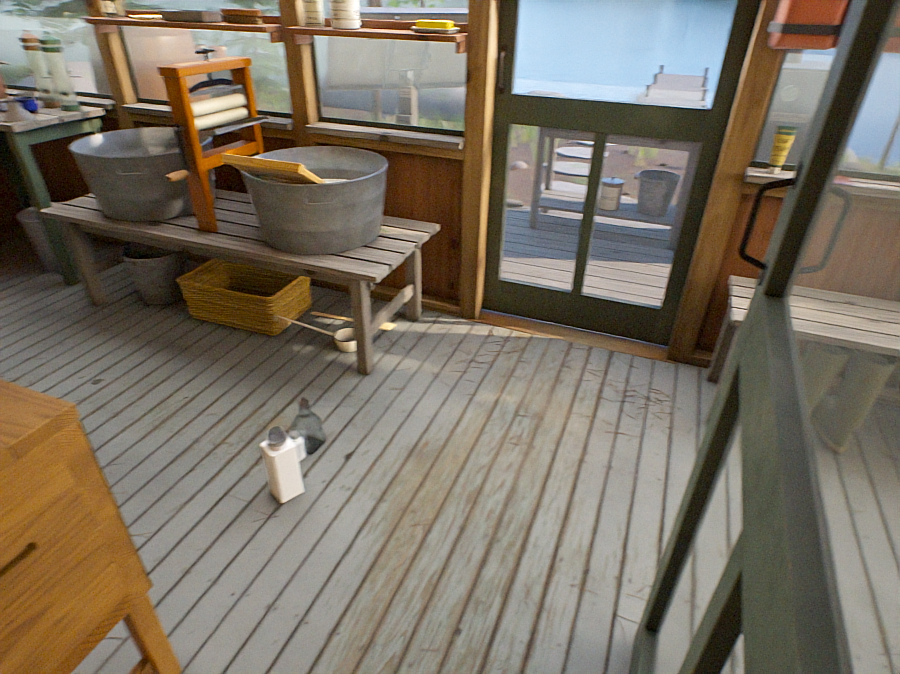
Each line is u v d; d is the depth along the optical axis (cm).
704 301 218.1
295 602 140.9
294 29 214.2
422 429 196.9
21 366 224.9
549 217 381.9
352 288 203.9
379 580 146.8
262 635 133.7
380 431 195.8
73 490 89.5
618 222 375.9
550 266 314.4
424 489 173.6
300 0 220.8
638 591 145.1
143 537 156.7
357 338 215.3
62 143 314.0
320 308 269.3
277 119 250.2
